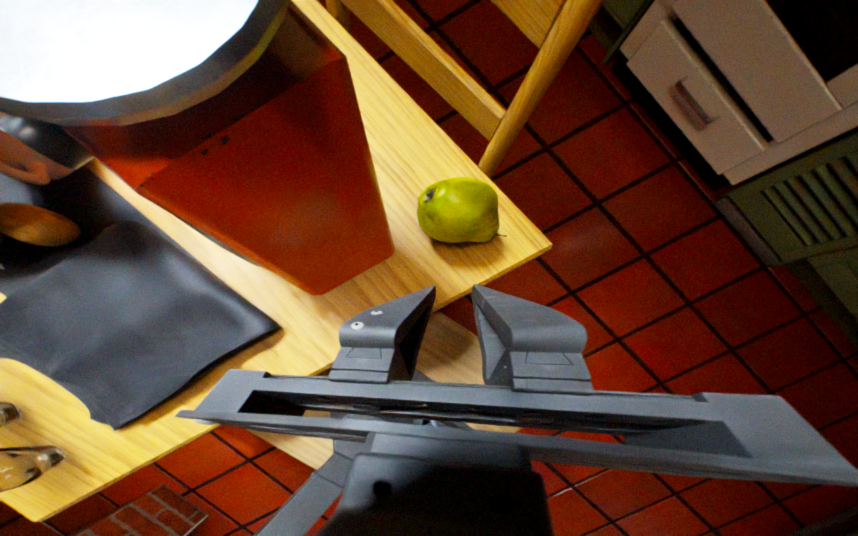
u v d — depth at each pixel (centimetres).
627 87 88.4
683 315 101.5
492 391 6.4
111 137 9.3
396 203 24.8
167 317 24.4
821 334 103.3
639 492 113.7
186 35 6.7
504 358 7.7
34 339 25.6
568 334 6.5
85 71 6.8
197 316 24.9
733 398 5.5
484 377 11.1
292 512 24.5
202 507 113.7
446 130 90.8
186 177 10.1
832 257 84.5
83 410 27.9
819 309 101.7
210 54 6.8
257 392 7.7
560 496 113.8
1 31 6.7
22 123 9.6
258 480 111.8
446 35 86.5
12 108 7.2
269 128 9.9
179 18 6.7
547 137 91.3
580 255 97.7
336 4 34.7
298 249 17.6
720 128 77.7
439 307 26.8
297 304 26.3
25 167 21.5
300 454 45.2
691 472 5.5
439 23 86.0
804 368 105.2
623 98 89.8
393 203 24.8
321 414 44.0
